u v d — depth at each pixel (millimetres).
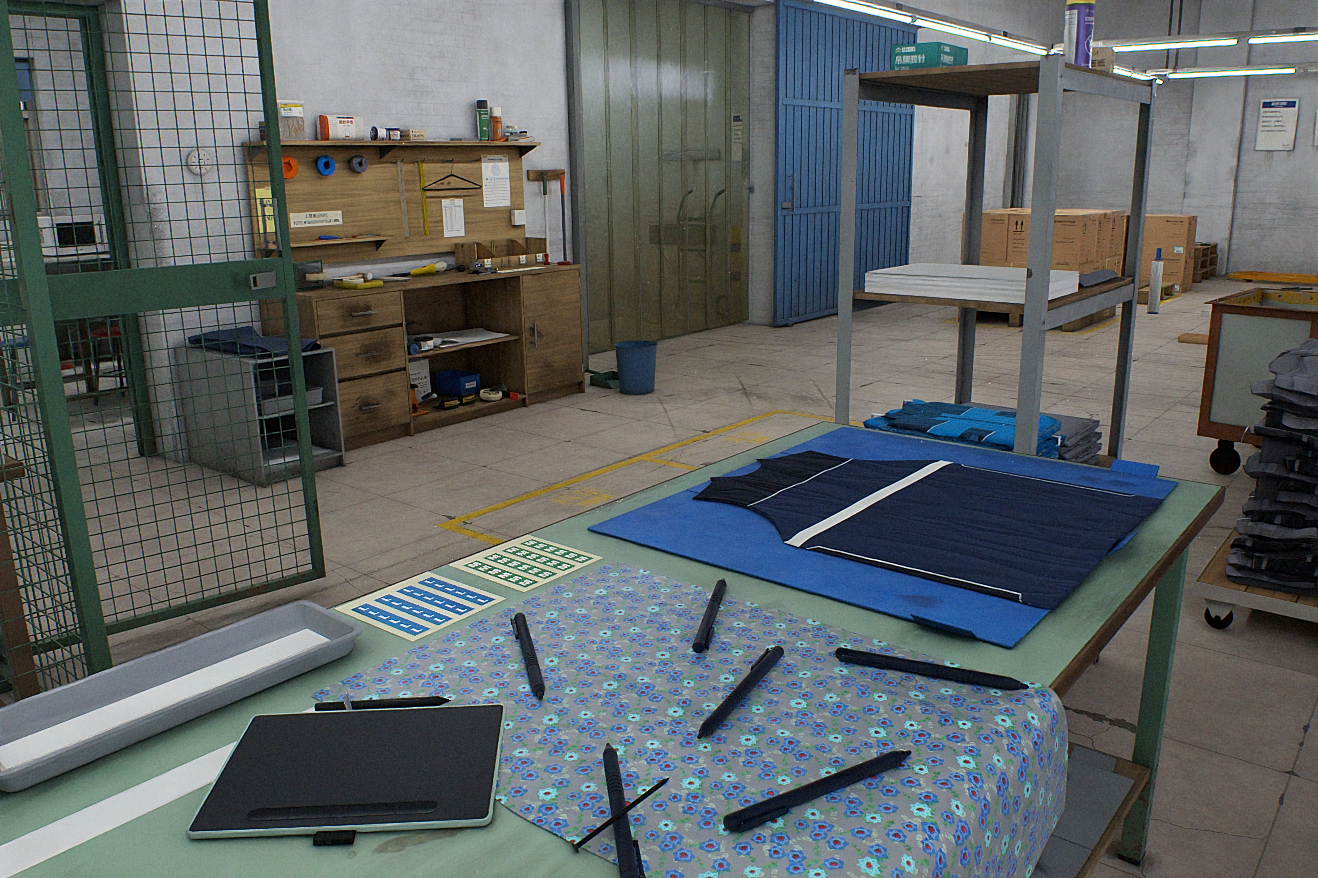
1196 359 6932
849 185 2148
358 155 5182
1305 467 2672
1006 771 956
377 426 5049
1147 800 1873
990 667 1131
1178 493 1713
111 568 3502
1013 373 6546
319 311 4696
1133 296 2444
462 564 1460
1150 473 1793
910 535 1519
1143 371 6550
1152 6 12163
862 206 9341
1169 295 10366
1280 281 11580
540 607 1310
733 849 833
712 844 839
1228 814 2053
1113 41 8011
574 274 5958
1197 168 12136
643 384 6096
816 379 6457
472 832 862
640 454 4820
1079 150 13094
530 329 5754
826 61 8512
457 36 5652
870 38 9030
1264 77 11564
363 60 5220
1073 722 2425
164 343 4652
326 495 4282
